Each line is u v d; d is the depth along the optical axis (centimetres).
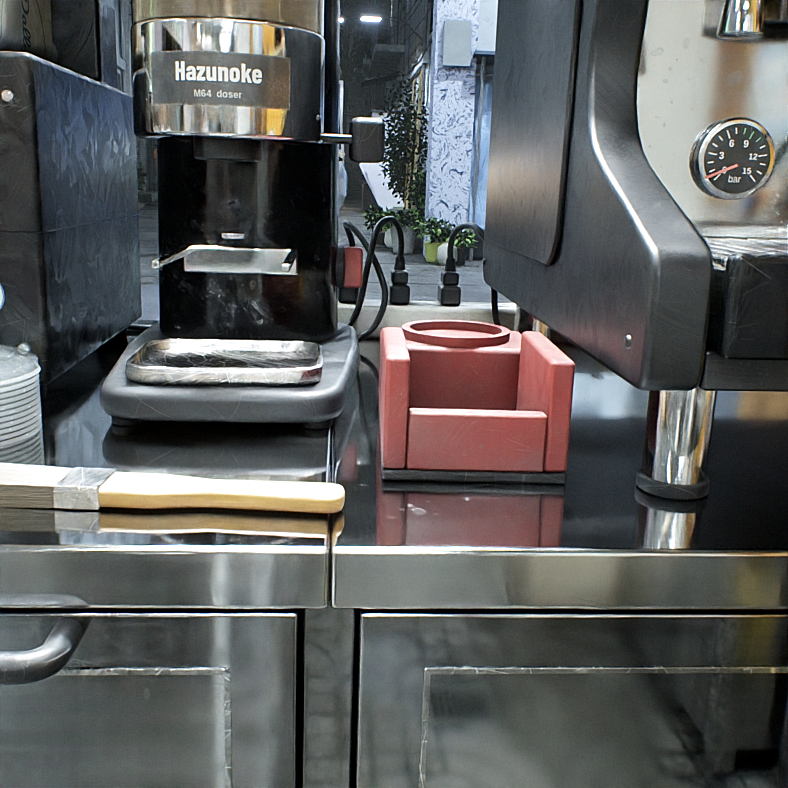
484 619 40.4
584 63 51.3
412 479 47.6
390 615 40.1
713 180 57.5
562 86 54.7
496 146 76.6
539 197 60.2
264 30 51.6
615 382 73.5
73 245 64.6
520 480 47.8
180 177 66.1
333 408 55.9
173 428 55.9
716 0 55.7
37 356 59.1
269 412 54.7
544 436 47.3
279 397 54.7
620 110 50.5
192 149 65.1
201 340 64.3
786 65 56.9
